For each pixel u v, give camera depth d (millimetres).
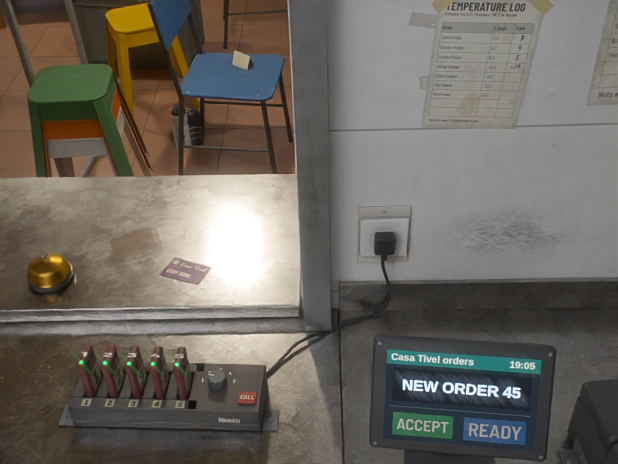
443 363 1035
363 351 1335
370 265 1356
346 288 1374
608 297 1388
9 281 1449
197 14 4263
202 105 3481
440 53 1086
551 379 1025
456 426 1052
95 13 3985
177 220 1585
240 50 4325
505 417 1042
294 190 1659
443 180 1233
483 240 1317
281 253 1495
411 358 1038
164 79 4072
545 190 1247
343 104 1141
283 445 1188
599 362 1306
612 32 1068
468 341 1031
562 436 1192
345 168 1218
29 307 1393
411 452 1166
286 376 1295
